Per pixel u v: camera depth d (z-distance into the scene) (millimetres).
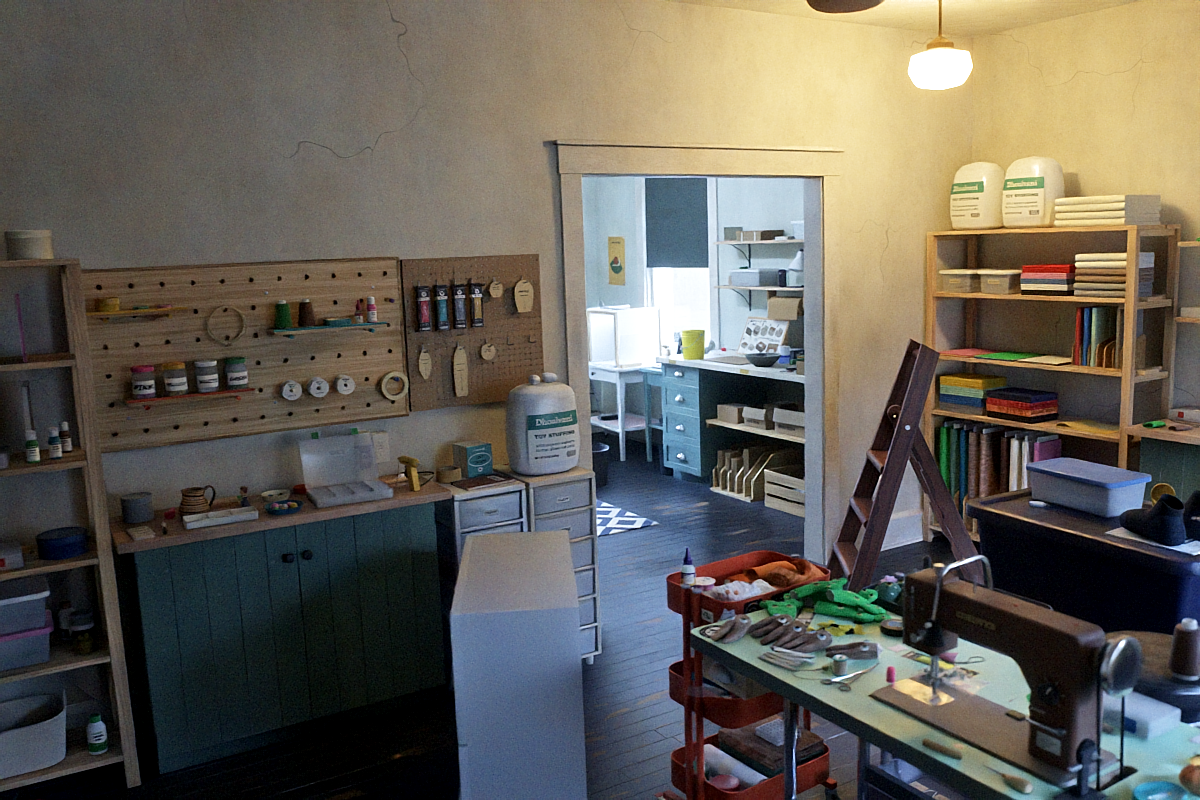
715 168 4710
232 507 3588
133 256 3487
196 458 3673
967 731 1995
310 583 3546
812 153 5007
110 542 3207
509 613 2720
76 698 3547
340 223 3851
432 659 3826
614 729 3635
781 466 6820
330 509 3515
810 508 5421
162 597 3291
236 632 3429
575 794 2814
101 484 3175
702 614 2803
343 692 3654
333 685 3632
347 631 3637
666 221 8250
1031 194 4958
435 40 3962
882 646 2449
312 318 3726
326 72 3758
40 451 3319
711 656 2510
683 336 7052
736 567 3120
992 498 3392
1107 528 3046
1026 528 3120
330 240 3838
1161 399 4796
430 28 3946
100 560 3197
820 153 5034
